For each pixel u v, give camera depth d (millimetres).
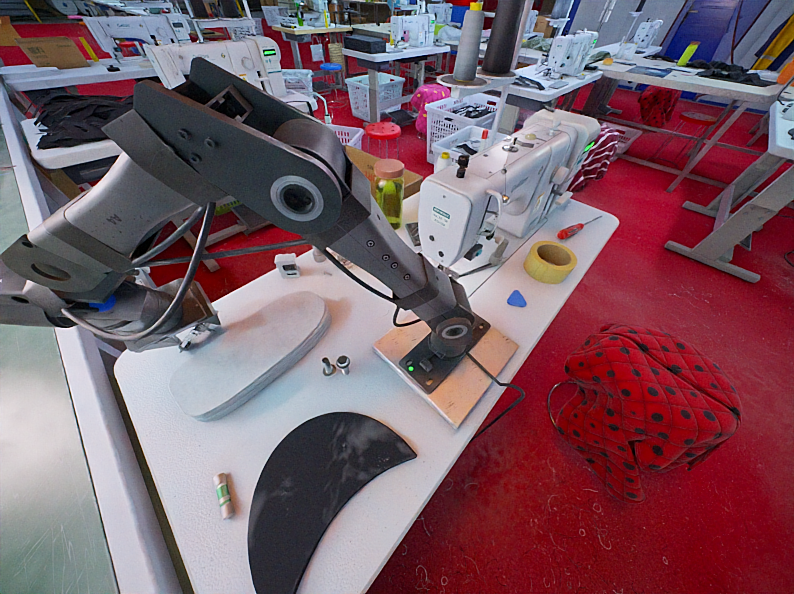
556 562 852
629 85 5117
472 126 2062
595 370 827
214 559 309
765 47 3913
